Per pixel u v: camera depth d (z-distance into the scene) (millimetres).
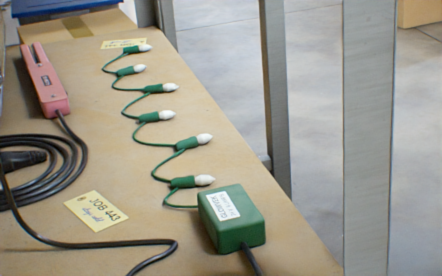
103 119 883
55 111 893
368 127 447
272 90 1426
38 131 866
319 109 2087
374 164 461
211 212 625
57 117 899
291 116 2059
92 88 977
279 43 1388
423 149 1827
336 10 2928
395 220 1552
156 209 688
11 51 1143
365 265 496
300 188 1700
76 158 785
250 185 715
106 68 1043
